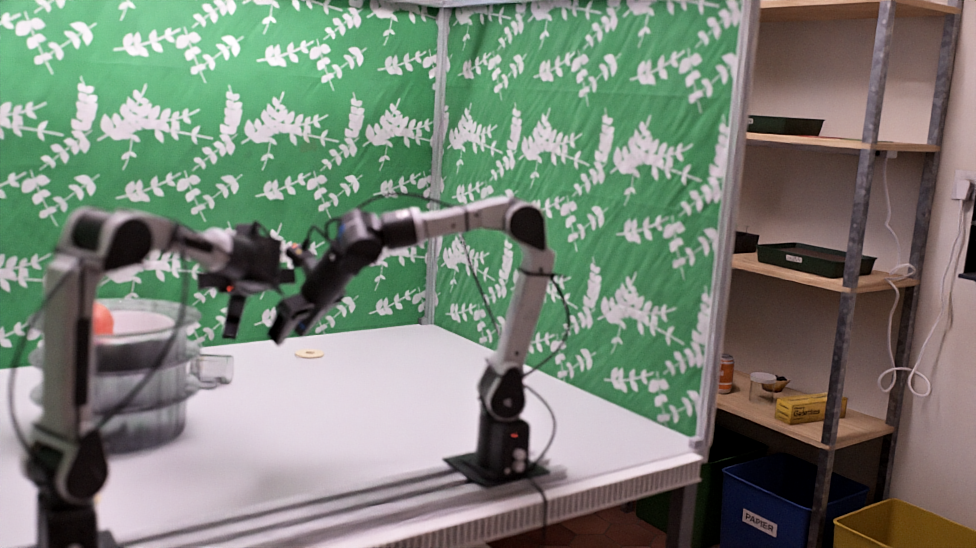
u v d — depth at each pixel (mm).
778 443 2962
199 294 2123
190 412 1726
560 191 2025
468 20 2276
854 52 2659
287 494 1404
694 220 1711
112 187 1967
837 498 2745
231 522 1286
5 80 1813
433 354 2209
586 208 1957
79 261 1040
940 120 2437
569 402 1916
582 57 1939
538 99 2068
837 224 2739
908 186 2550
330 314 2331
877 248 2638
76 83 1888
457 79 2332
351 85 2246
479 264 2301
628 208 1852
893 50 2562
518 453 1443
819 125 2636
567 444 1679
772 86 2896
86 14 1875
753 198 2983
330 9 2178
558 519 1472
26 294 1908
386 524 1326
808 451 2871
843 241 2726
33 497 1344
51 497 1079
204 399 1801
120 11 1911
